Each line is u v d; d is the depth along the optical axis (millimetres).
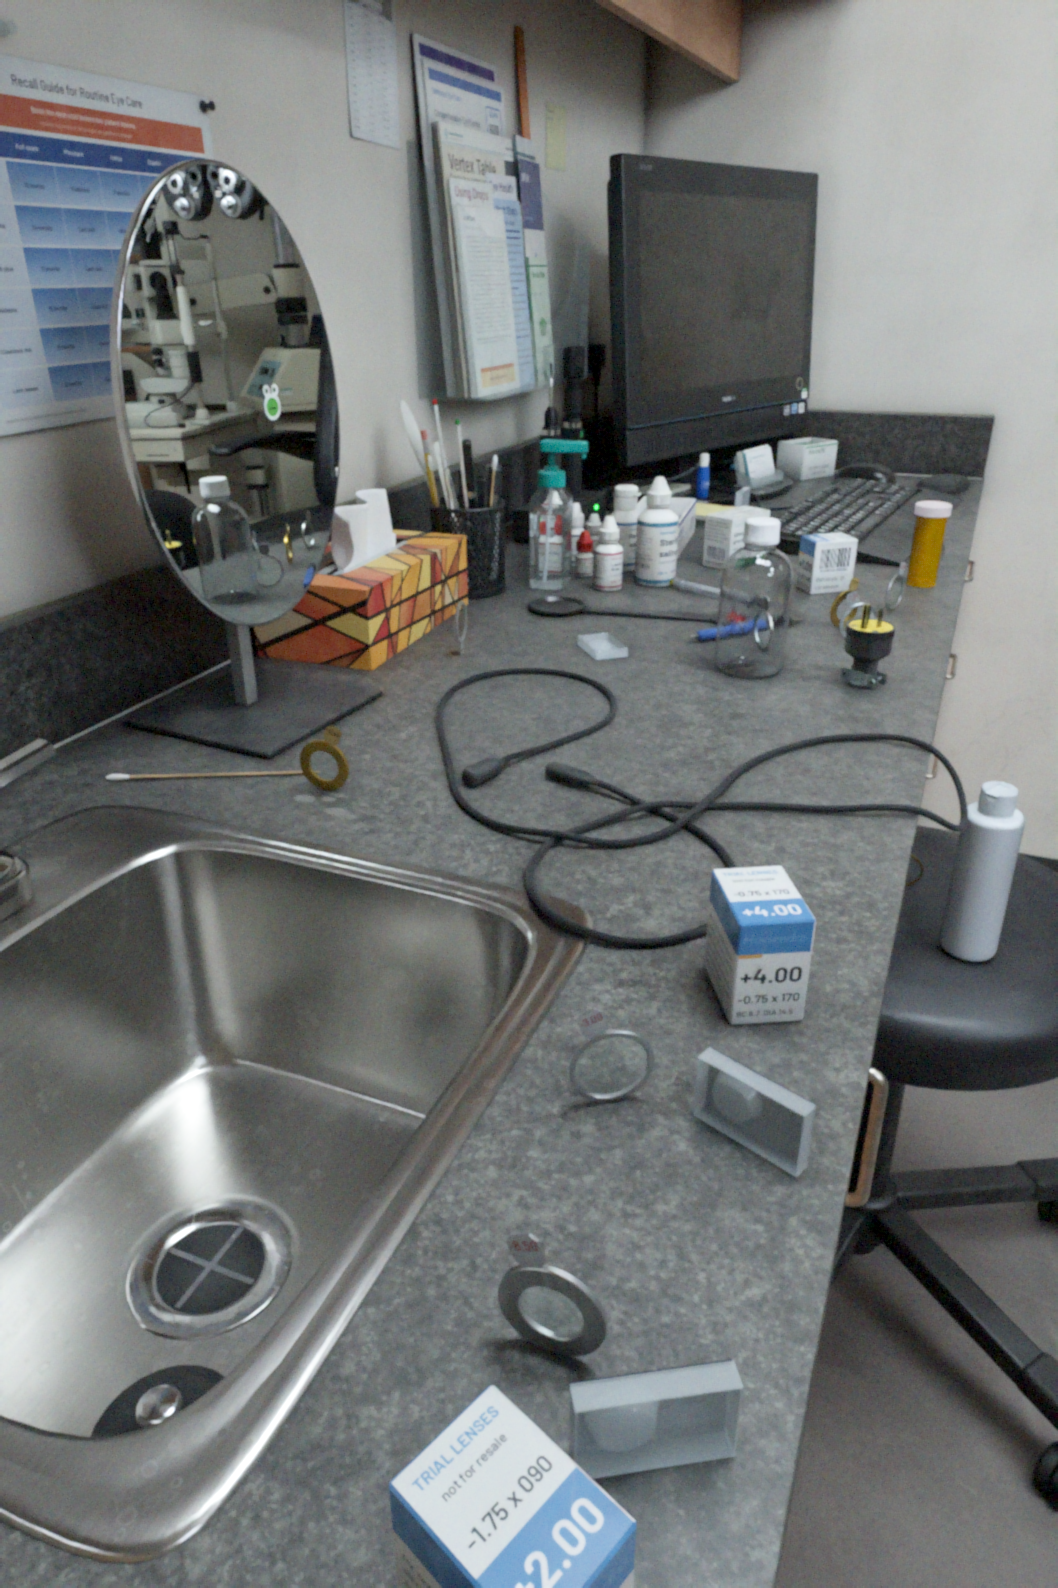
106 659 844
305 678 928
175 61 836
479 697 902
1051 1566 1030
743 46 1717
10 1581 297
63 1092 617
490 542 1166
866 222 1746
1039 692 1934
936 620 1091
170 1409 470
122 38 787
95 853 658
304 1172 624
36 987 594
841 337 1827
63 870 640
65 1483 318
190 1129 655
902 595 1176
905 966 978
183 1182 618
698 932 572
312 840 676
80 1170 621
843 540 1164
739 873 523
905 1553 1039
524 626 1082
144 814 704
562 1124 450
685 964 553
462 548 1118
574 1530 252
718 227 1558
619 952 563
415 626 1037
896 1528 1058
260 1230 586
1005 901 956
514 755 773
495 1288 378
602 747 806
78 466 811
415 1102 659
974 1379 1197
